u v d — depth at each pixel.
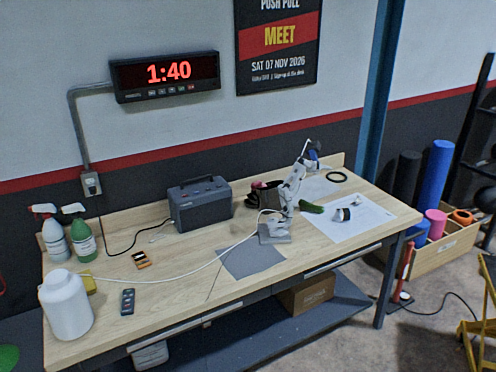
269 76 1.842
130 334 1.277
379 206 1.949
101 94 1.514
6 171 1.470
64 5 1.326
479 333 2.153
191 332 2.105
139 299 1.405
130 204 1.793
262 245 1.681
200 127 1.794
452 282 2.663
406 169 2.483
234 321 2.169
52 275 1.189
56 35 1.353
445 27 2.298
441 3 2.195
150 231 1.793
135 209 1.793
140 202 1.814
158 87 1.562
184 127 1.754
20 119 1.414
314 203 1.990
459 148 2.955
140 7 1.444
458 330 2.217
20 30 1.297
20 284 1.702
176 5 1.503
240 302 1.520
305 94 2.007
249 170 2.049
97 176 1.601
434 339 2.245
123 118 1.599
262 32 1.722
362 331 2.308
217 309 1.485
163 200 1.857
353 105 2.212
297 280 1.690
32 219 1.600
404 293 2.533
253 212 1.924
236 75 1.754
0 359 1.501
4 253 1.606
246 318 2.187
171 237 1.748
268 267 1.550
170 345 2.030
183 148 1.799
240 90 1.799
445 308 2.454
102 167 1.648
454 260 2.871
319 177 2.243
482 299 2.517
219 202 1.785
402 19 2.105
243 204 1.995
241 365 1.915
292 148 2.129
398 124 2.484
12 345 1.595
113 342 1.256
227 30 1.649
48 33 1.339
